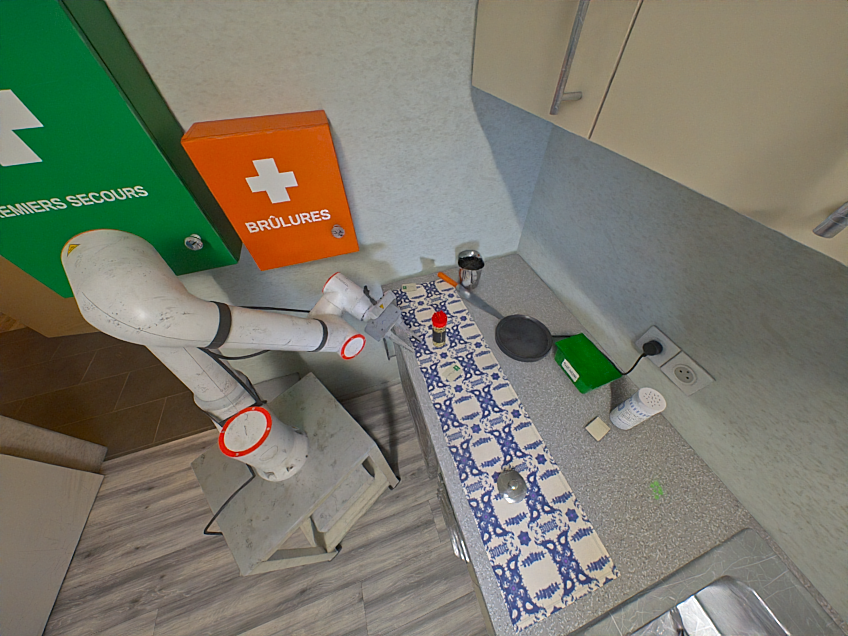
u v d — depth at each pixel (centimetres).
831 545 48.2
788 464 51.4
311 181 62.4
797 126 21.7
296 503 71.5
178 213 56.7
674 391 69.3
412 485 140.7
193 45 50.2
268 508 70.8
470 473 64.0
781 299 46.9
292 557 80.6
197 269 66.5
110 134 45.1
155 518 131.7
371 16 55.1
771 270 47.1
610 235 75.4
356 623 109.3
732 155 25.8
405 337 89.8
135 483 141.3
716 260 54.2
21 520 108.4
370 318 76.3
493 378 79.9
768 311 48.8
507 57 51.2
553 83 43.0
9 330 207.8
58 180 47.0
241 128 54.7
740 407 56.6
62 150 44.6
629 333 77.6
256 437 62.1
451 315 95.7
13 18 34.4
